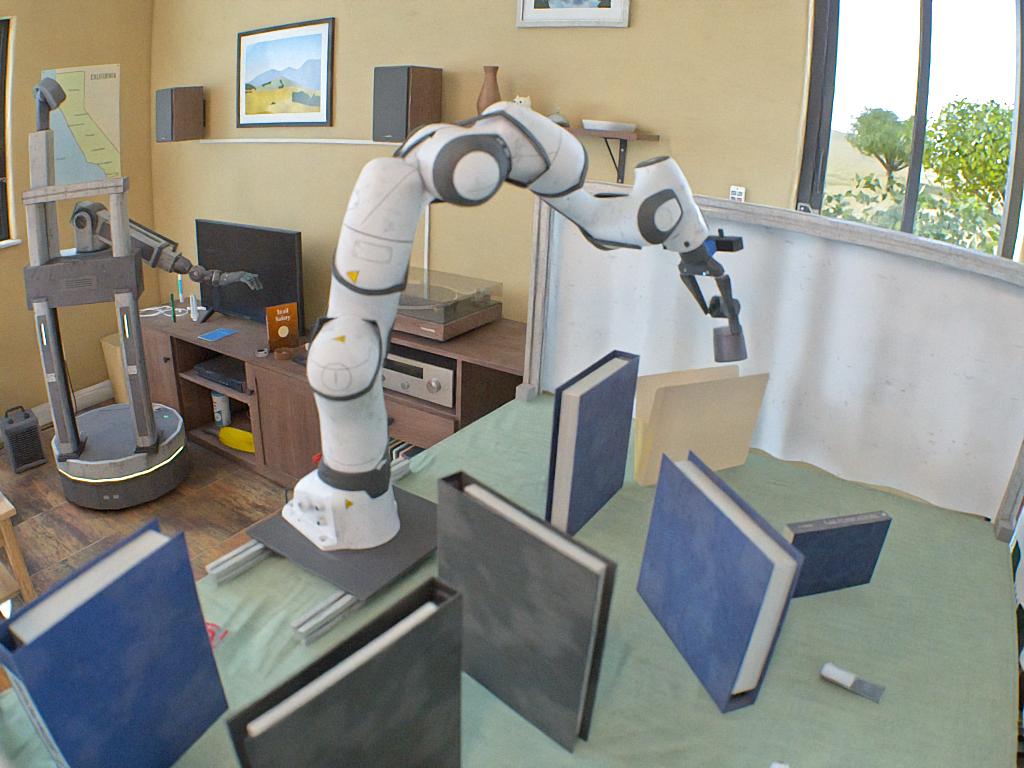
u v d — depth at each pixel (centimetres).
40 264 215.3
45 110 206.9
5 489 259.5
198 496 274.0
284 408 263.2
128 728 64.6
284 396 260.9
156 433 262.2
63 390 235.5
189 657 74.6
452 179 91.7
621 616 107.1
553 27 209.6
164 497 270.6
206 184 323.4
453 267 260.6
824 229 135.3
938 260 122.9
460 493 83.6
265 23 271.5
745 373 159.9
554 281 181.3
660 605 105.2
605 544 125.8
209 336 286.7
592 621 72.1
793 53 175.1
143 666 66.9
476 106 233.7
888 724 83.2
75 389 337.6
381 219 95.0
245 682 88.0
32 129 272.9
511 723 85.7
